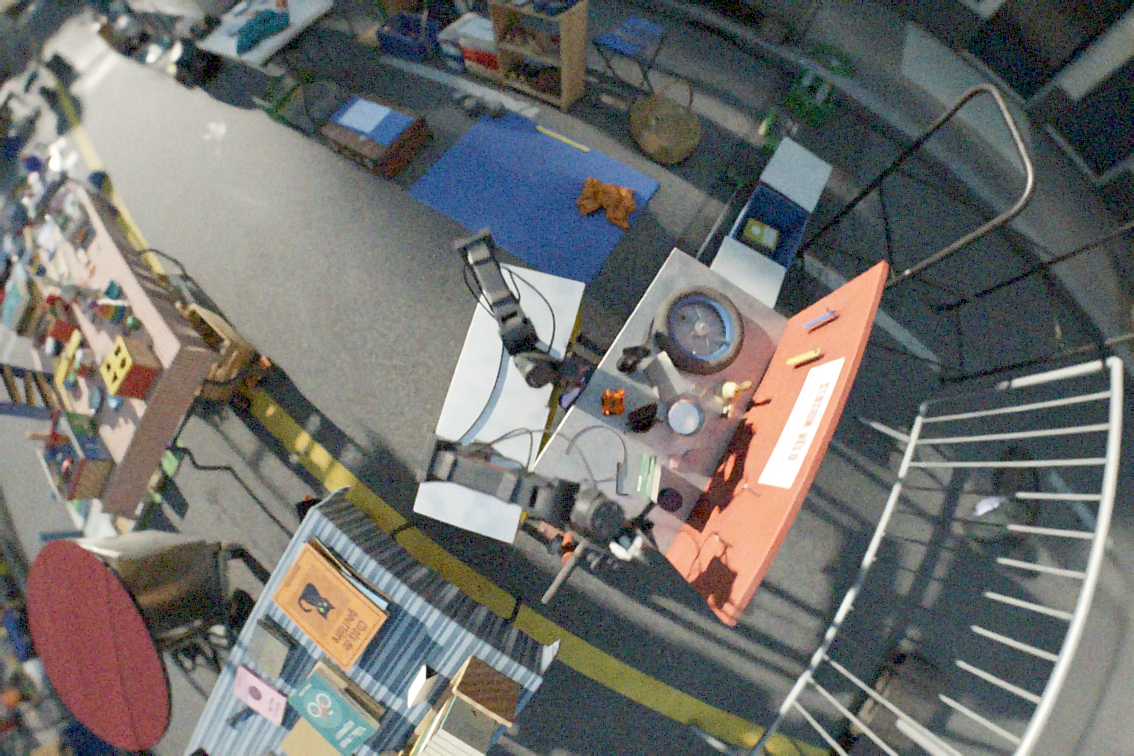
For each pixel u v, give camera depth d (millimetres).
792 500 574
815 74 2032
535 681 747
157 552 978
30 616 608
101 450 786
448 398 1089
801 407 729
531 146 1961
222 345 1534
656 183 1917
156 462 955
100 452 776
